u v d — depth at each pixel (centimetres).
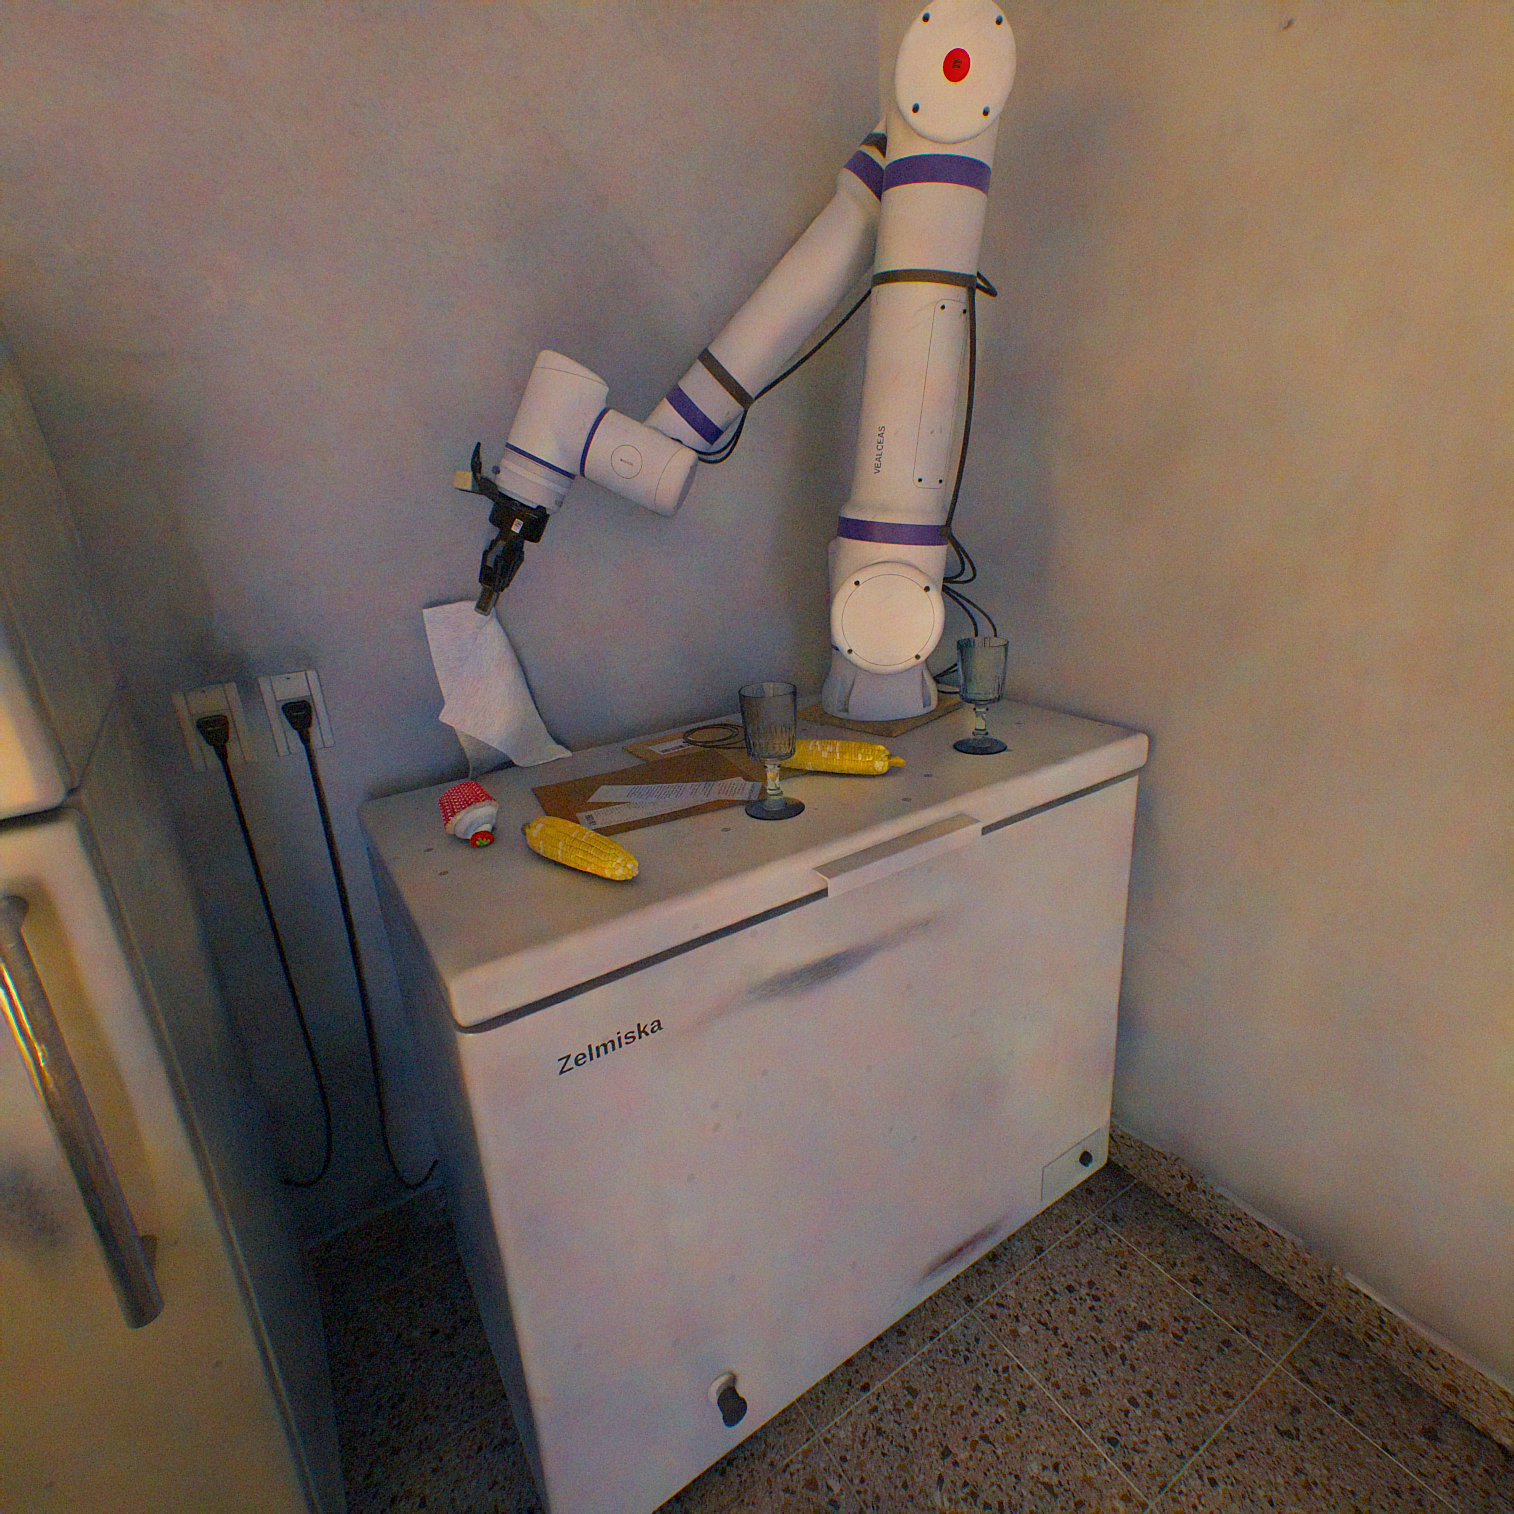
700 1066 93.9
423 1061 119.2
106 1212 60.1
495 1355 123.7
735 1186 101.6
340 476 118.1
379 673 126.9
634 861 89.5
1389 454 98.6
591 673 145.4
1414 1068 111.9
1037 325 132.7
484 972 76.8
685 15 128.7
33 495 79.3
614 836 102.6
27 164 95.8
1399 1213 118.2
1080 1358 125.6
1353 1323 126.3
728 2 131.7
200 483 110.0
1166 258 114.4
